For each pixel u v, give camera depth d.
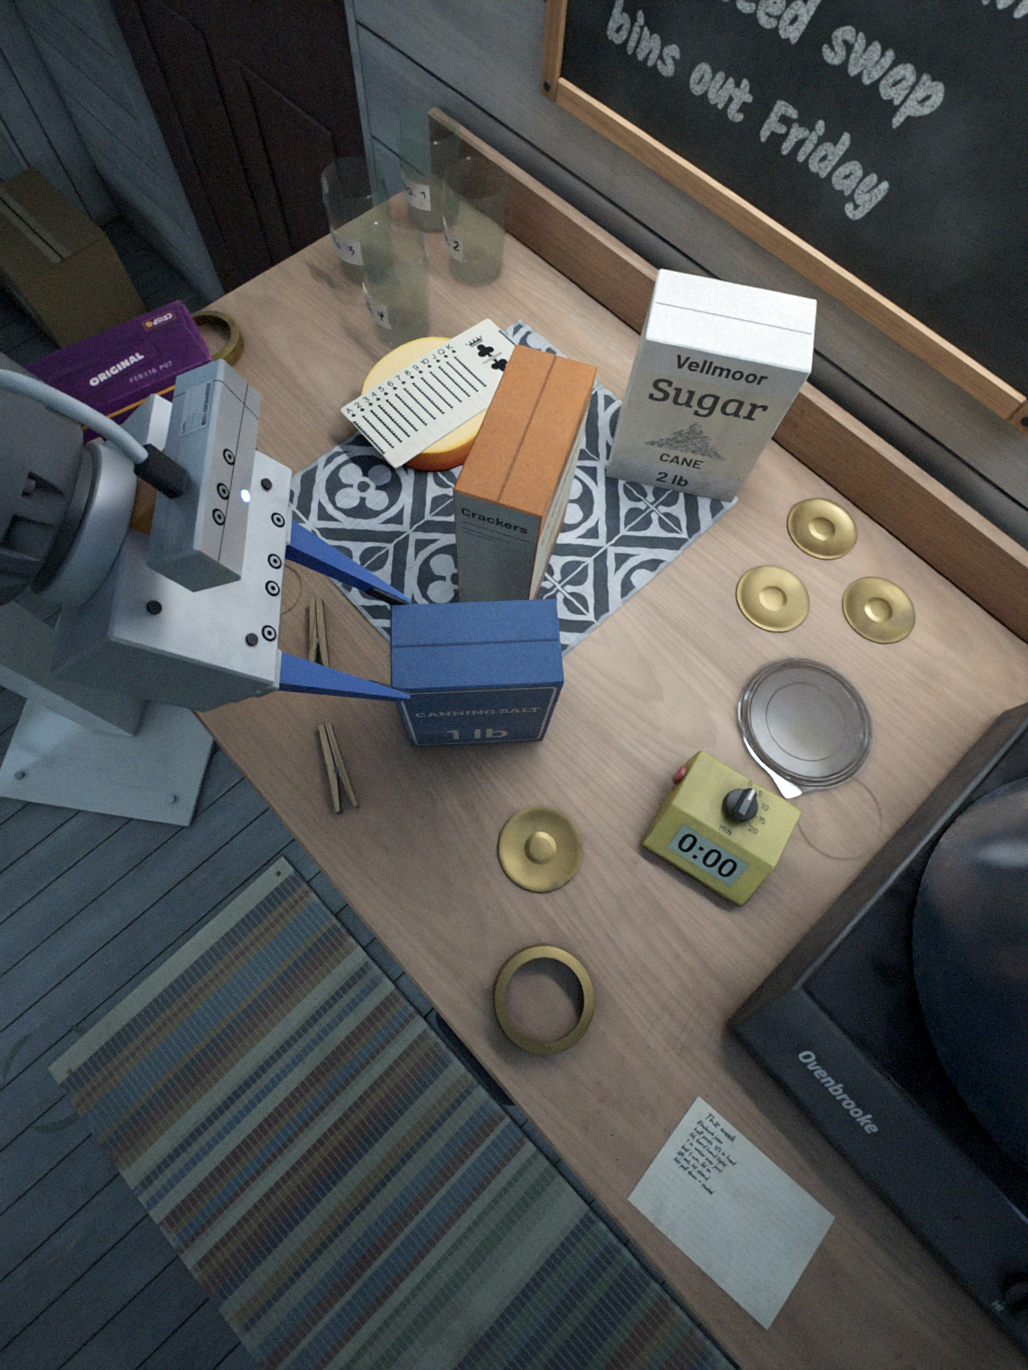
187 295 1.934
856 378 0.599
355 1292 1.151
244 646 0.309
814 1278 0.447
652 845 0.532
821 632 0.614
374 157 0.912
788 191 0.529
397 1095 1.260
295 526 0.385
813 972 0.461
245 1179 1.205
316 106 0.984
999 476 0.558
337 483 0.653
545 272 0.759
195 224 1.674
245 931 1.352
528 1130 1.249
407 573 0.622
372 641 0.600
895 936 0.467
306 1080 1.264
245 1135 1.230
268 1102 1.249
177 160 1.502
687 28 0.504
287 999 1.311
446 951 0.514
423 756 0.566
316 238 1.252
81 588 0.279
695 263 0.649
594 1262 1.176
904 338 0.531
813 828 0.553
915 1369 0.430
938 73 0.412
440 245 0.769
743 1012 0.484
